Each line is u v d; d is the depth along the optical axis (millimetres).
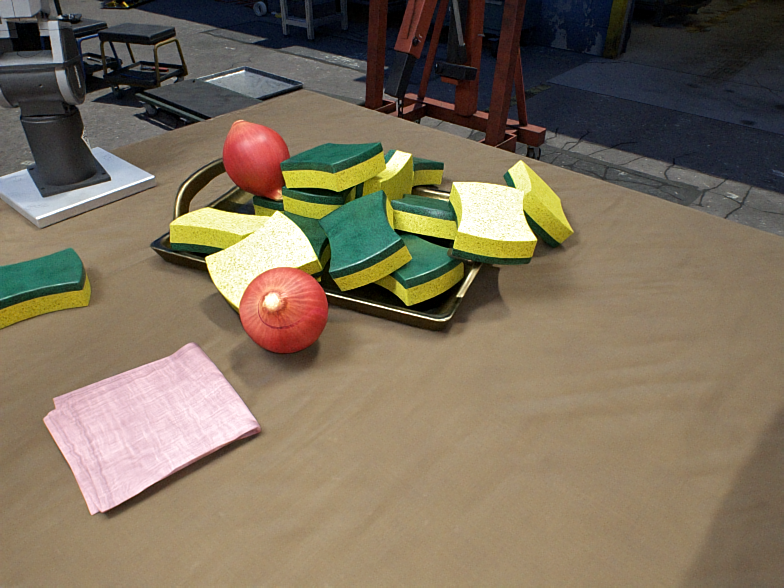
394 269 538
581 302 570
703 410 458
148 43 3421
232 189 717
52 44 651
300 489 399
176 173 800
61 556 359
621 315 553
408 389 475
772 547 365
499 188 578
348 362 500
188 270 611
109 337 525
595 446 429
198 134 914
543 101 3654
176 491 397
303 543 367
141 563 356
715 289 588
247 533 373
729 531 374
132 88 3845
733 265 623
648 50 4683
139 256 632
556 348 516
